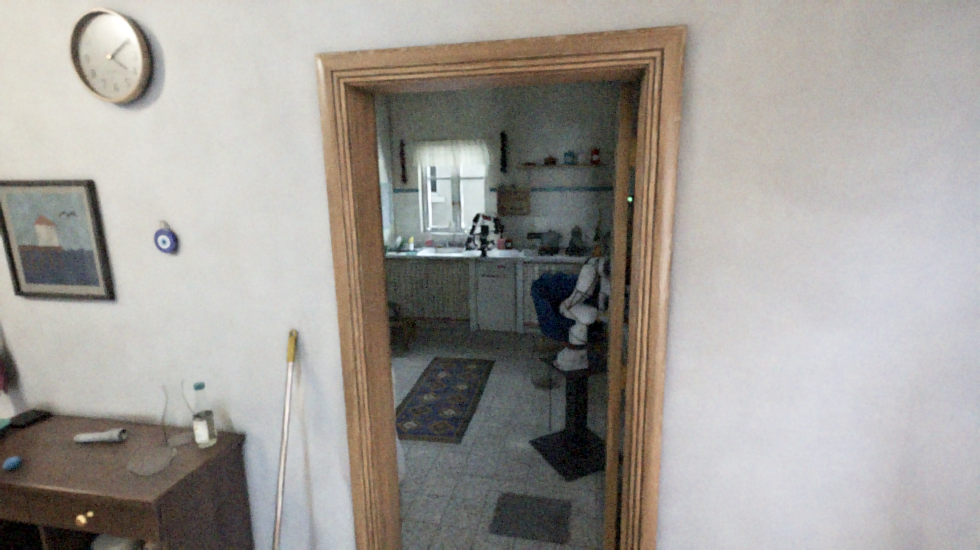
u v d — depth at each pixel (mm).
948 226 1133
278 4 1375
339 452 1647
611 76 1304
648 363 1332
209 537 1595
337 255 1472
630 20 1189
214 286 1620
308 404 1635
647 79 1207
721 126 1192
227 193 1537
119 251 1676
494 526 2297
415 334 4857
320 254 1509
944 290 1161
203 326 1664
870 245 1175
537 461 2809
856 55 1105
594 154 4930
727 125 1189
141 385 1778
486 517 2359
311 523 1735
